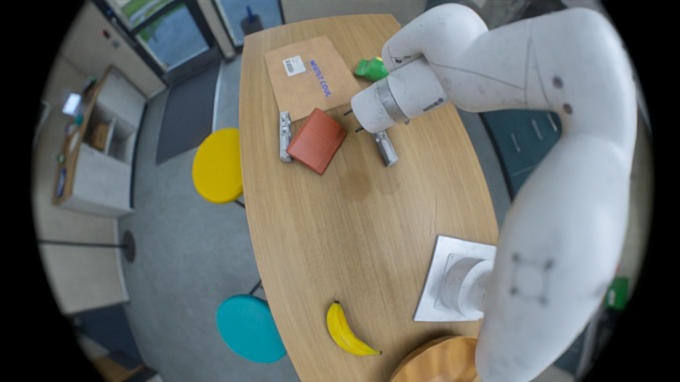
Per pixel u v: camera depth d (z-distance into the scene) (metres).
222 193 0.668
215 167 0.693
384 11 1.706
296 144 0.370
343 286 0.353
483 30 0.111
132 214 1.263
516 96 0.103
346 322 0.311
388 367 0.298
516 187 1.298
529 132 1.035
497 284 0.076
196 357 0.941
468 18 0.108
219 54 1.680
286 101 0.448
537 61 0.066
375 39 0.529
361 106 0.295
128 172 1.241
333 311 0.312
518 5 0.576
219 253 1.260
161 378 0.711
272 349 0.519
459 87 0.154
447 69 0.151
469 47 0.121
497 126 1.392
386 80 0.257
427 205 0.399
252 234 0.372
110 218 1.101
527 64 0.075
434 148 0.433
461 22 0.112
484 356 0.085
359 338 0.321
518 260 0.059
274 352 0.515
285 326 0.323
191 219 1.311
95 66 0.642
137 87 1.347
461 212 0.396
